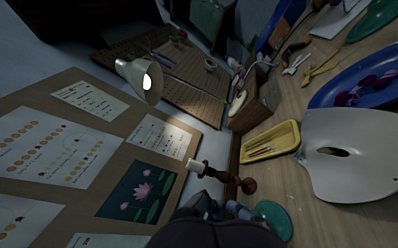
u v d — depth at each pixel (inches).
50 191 7.49
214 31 25.75
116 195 9.12
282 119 13.00
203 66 23.59
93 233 7.75
